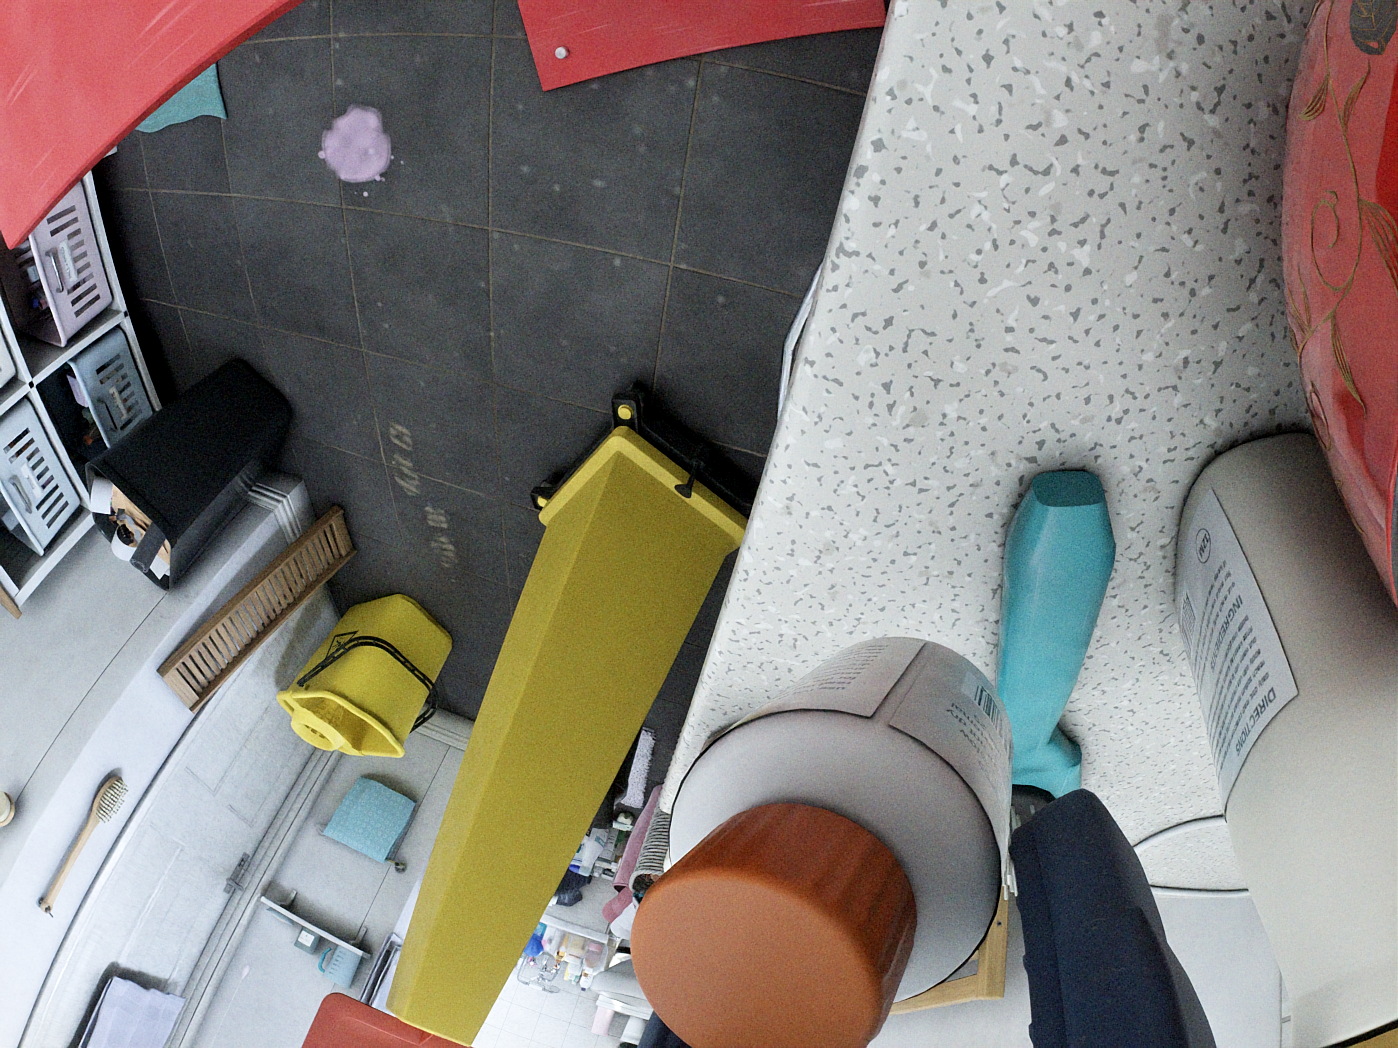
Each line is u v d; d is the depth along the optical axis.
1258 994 0.248
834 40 0.736
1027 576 0.135
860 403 0.137
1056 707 0.164
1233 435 0.114
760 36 0.746
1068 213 0.099
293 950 1.632
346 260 1.159
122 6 0.126
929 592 0.168
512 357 1.220
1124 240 0.099
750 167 0.885
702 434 1.228
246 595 1.432
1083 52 0.081
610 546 1.000
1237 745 0.092
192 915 1.437
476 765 0.794
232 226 1.162
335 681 1.636
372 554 1.818
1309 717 0.070
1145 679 0.170
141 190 1.145
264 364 1.415
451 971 0.587
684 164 0.906
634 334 1.123
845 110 0.796
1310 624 0.077
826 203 0.892
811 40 0.744
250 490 1.613
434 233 1.079
